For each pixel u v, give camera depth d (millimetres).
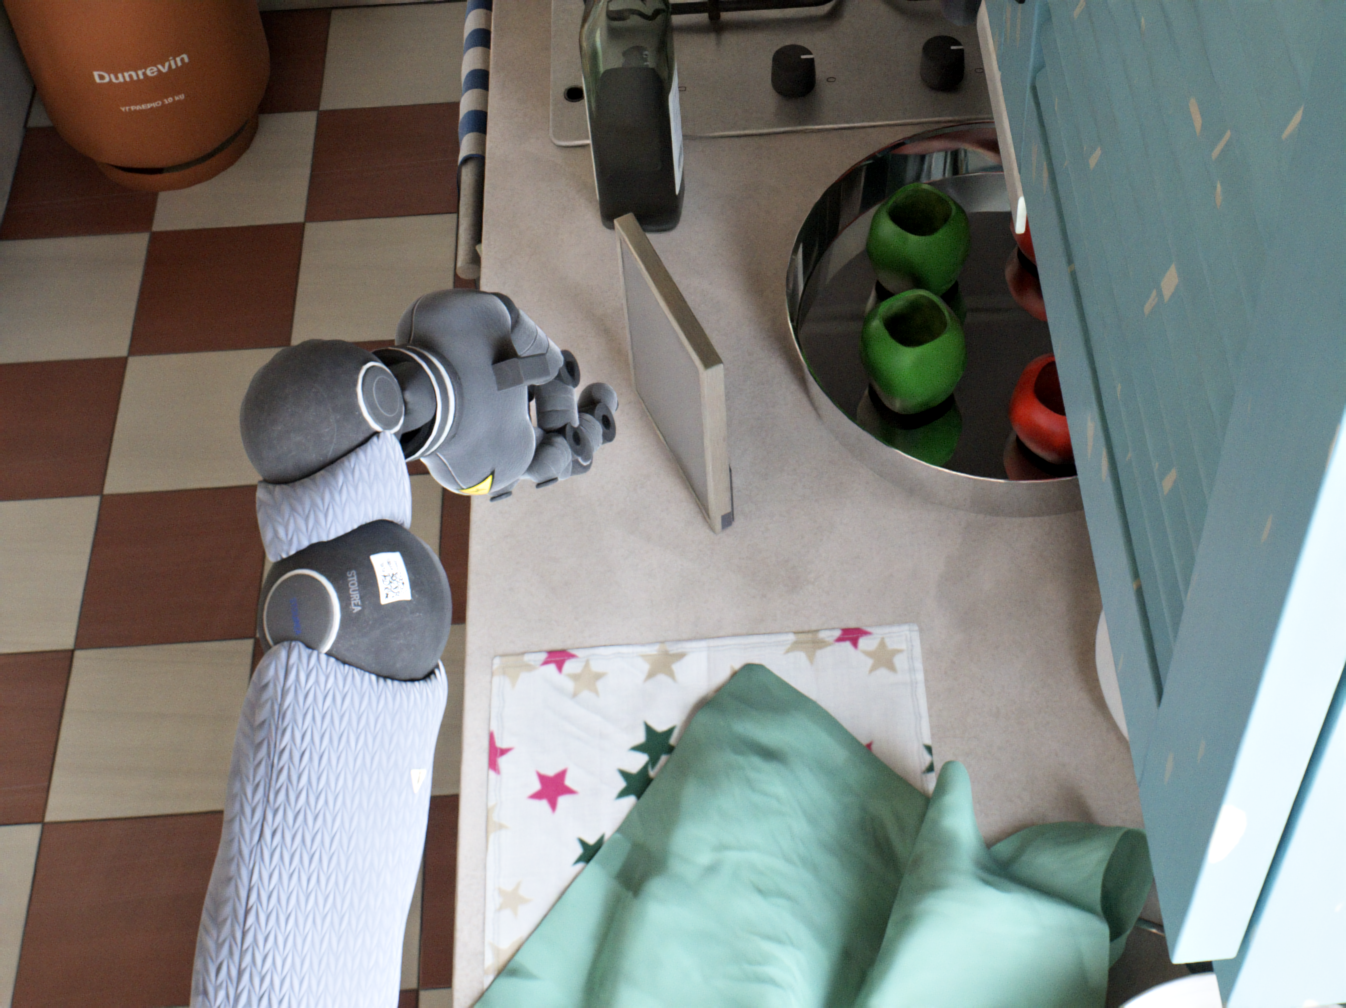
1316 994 633
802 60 1643
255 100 2734
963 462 1414
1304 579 451
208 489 2430
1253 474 479
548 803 1239
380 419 976
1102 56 653
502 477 1100
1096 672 1304
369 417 971
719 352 1481
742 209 1577
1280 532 458
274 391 968
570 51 1688
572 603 1337
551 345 1169
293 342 2584
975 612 1334
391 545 951
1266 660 477
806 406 1448
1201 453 545
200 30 2577
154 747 2197
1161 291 584
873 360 1407
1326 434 418
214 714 2226
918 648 1314
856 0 1733
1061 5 736
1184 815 576
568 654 1310
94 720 2218
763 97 1652
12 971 2022
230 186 2768
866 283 1524
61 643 2283
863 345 1417
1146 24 585
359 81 2909
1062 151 755
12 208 2736
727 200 1583
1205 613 537
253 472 2447
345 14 3005
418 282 2654
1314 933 596
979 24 922
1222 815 534
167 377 2544
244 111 2716
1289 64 458
